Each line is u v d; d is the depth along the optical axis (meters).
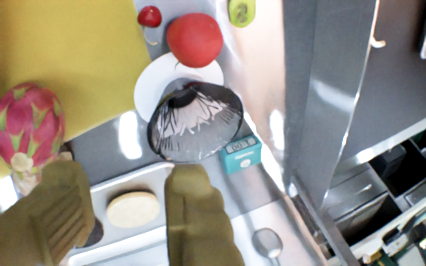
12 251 0.080
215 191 0.119
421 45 0.521
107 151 0.442
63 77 0.334
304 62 0.463
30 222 0.093
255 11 0.363
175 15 0.338
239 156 0.515
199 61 0.315
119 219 0.533
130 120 0.419
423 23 0.498
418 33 0.514
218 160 0.553
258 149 0.522
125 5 0.305
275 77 0.464
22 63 0.298
